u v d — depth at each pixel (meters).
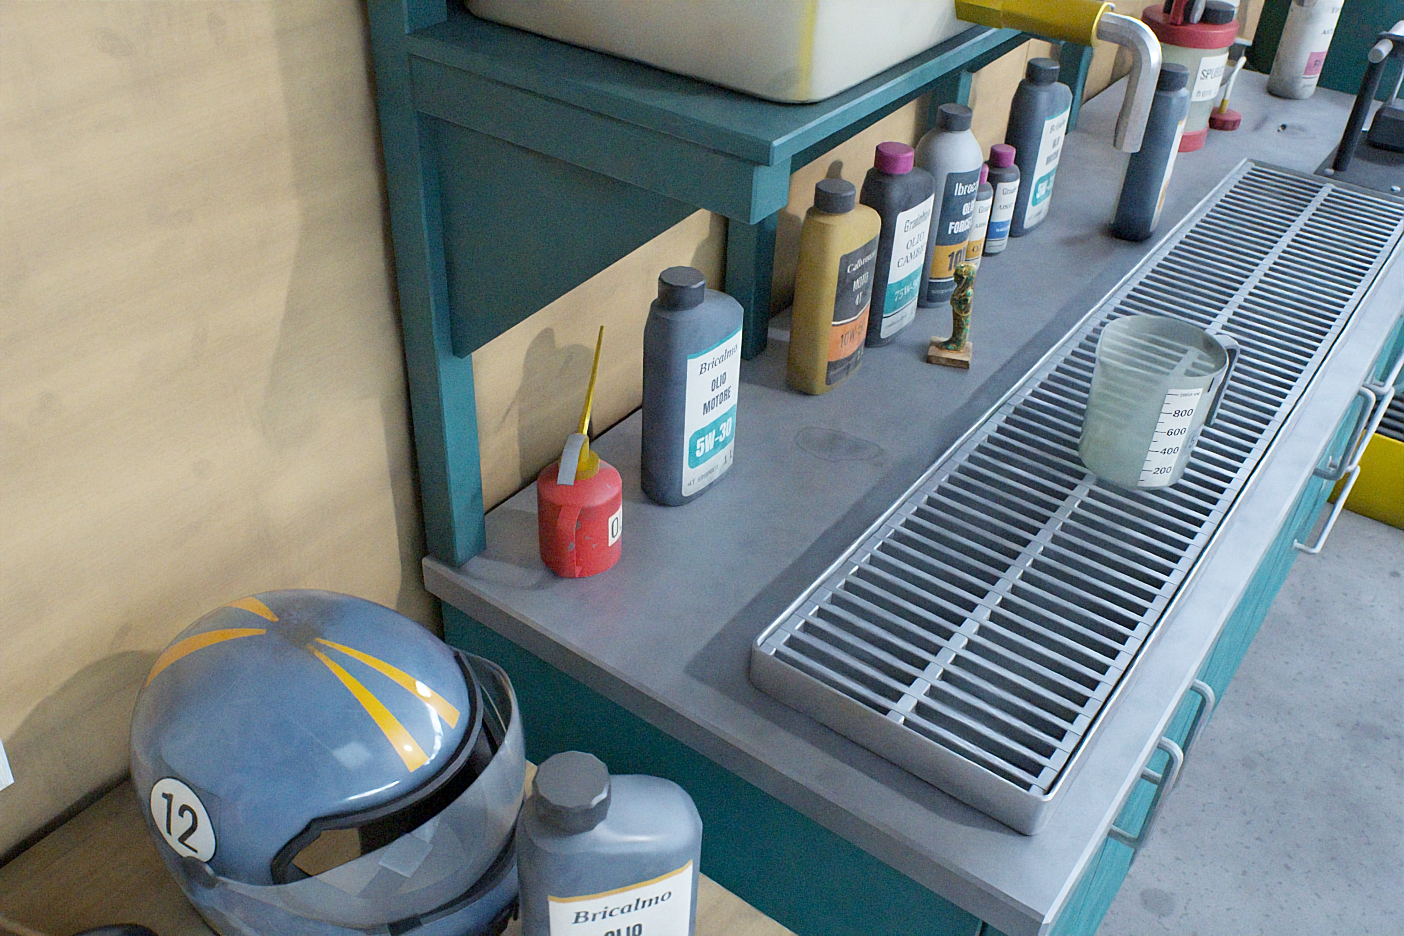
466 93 0.845
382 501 1.102
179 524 0.925
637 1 0.787
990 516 1.184
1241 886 1.956
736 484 1.259
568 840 0.675
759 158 0.724
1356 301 1.547
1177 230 1.699
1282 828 2.051
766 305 1.432
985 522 1.163
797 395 1.397
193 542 0.942
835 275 1.304
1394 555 2.642
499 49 0.830
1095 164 1.977
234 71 0.818
